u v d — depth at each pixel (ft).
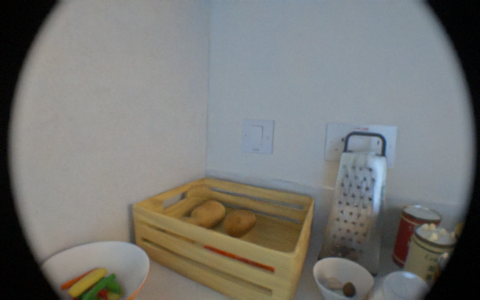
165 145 1.495
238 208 1.859
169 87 1.477
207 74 1.885
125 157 1.203
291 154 1.645
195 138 1.809
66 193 0.903
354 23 1.353
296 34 1.536
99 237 1.071
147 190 1.377
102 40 0.990
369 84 1.359
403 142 1.300
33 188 0.760
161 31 1.345
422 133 1.242
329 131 1.479
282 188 1.663
